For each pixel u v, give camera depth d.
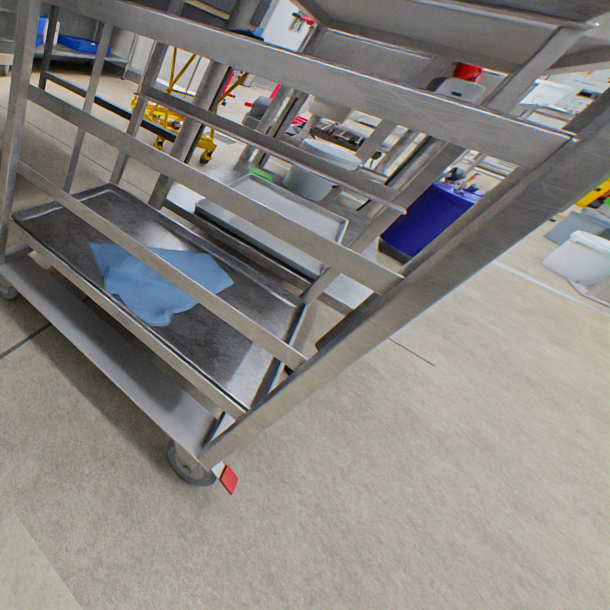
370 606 0.579
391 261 1.769
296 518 0.662
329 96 0.318
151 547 0.570
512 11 0.451
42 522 0.561
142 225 0.902
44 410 0.708
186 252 0.846
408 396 1.006
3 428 0.661
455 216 1.582
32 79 3.019
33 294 0.774
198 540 0.594
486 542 0.716
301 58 0.322
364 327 0.342
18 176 1.502
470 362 1.222
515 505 0.804
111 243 0.798
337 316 1.247
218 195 0.418
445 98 0.276
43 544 0.539
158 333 0.576
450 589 0.630
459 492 0.794
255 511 0.654
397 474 0.792
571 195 0.234
